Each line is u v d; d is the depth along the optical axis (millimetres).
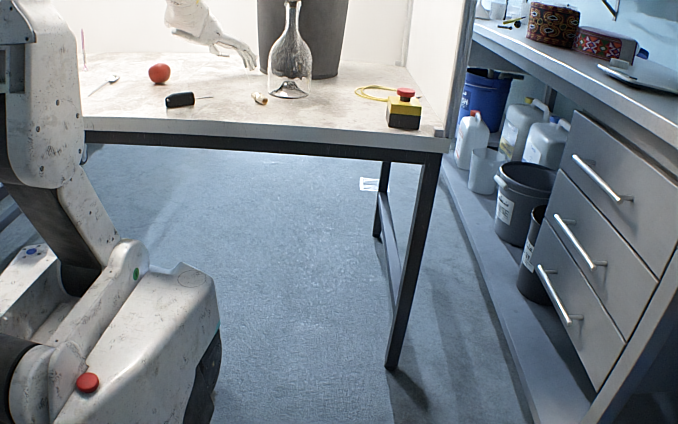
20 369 642
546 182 1736
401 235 2006
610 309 769
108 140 998
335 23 1287
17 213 1555
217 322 1087
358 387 1261
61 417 669
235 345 1369
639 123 679
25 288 843
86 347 810
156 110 1007
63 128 680
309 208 2161
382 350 1396
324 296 1609
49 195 734
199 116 981
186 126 969
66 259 921
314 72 1335
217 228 1949
